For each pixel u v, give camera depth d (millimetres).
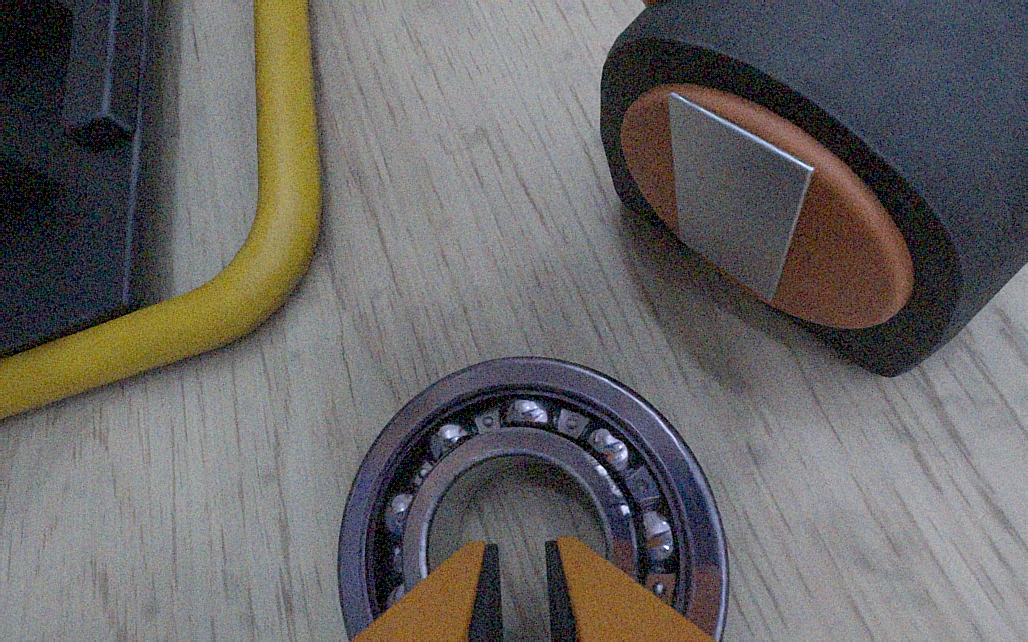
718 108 75
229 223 186
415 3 190
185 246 189
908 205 68
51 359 166
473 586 71
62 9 214
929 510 105
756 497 114
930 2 66
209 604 145
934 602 100
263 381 162
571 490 126
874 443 110
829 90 66
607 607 62
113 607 154
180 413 168
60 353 166
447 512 121
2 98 219
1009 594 98
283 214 157
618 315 135
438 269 154
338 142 181
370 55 189
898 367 102
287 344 163
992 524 101
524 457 115
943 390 109
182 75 219
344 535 120
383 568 125
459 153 164
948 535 103
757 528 112
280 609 139
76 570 162
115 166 185
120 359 162
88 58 189
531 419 116
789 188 75
